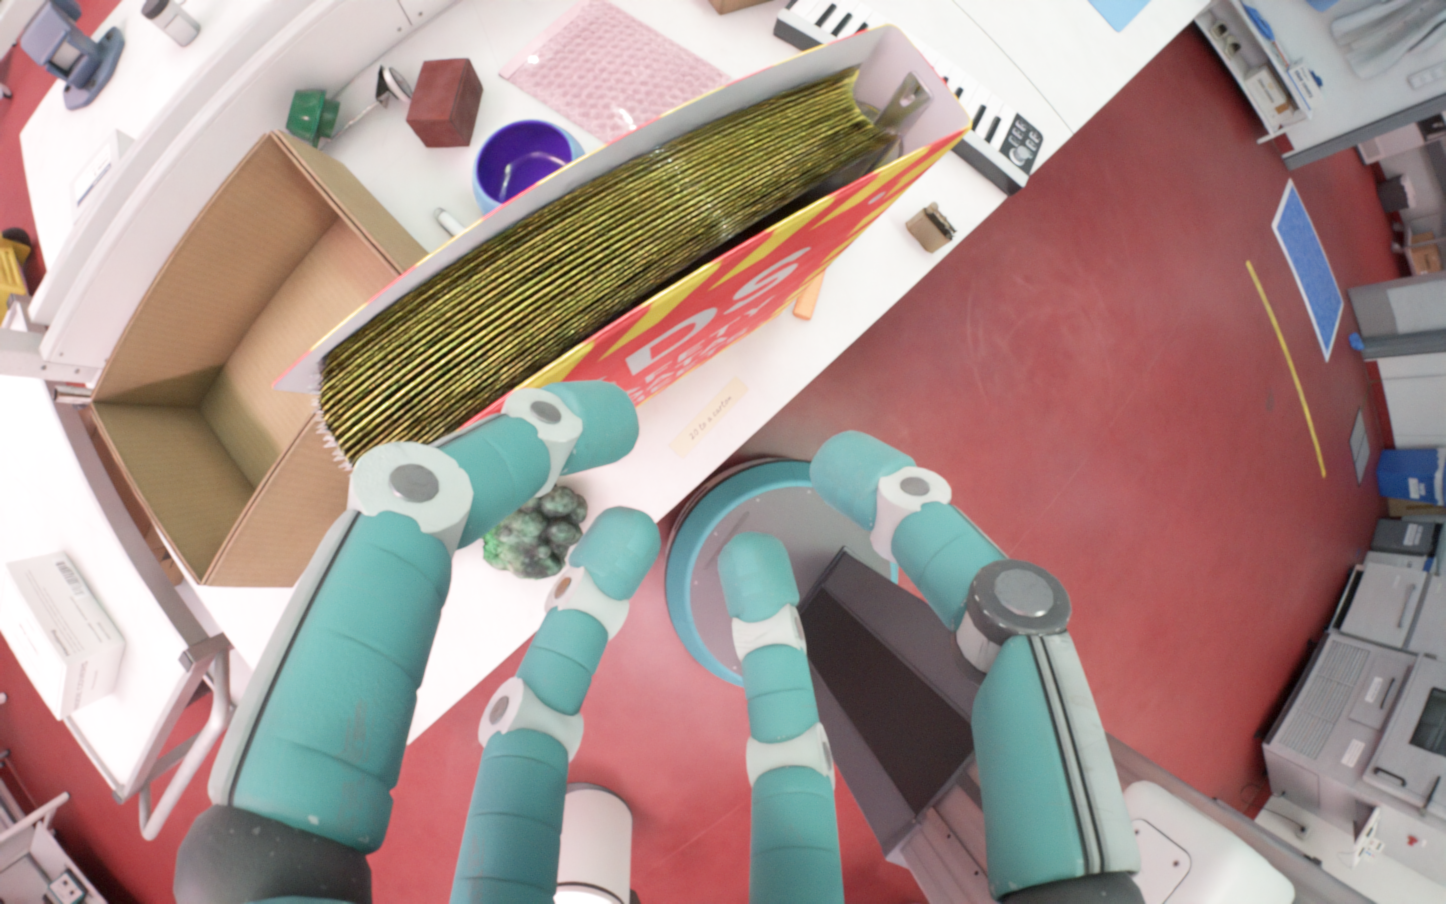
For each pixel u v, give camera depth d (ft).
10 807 2.596
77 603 1.251
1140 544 5.034
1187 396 5.098
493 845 0.220
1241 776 5.658
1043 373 4.811
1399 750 2.811
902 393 4.634
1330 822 3.889
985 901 1.097
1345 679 4.519
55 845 2.698
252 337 1.304
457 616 1.415
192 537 0.954
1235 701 5.473
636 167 0.472
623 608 0.400
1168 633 5.157
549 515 1.319
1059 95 1.611
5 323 1.192
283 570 1.102
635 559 0.409
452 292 0.462
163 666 1.415
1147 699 5.156
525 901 0.199
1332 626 5.651
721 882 4.562
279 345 1.318
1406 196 5.438
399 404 0.457
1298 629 5.695
